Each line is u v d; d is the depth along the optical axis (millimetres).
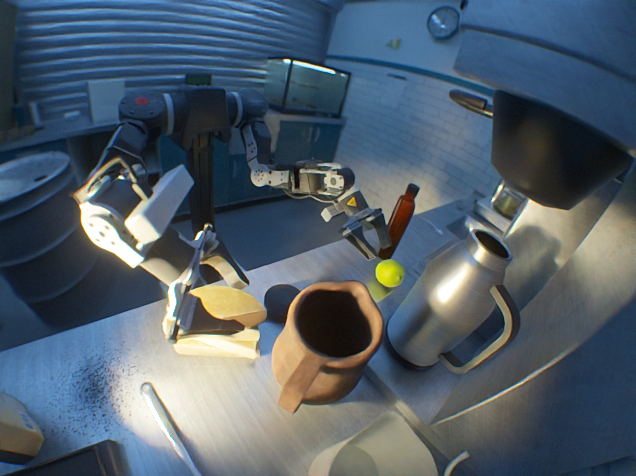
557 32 83
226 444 228
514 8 96
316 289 267
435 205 1814
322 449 251
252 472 207
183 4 1165
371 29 1703
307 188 562
